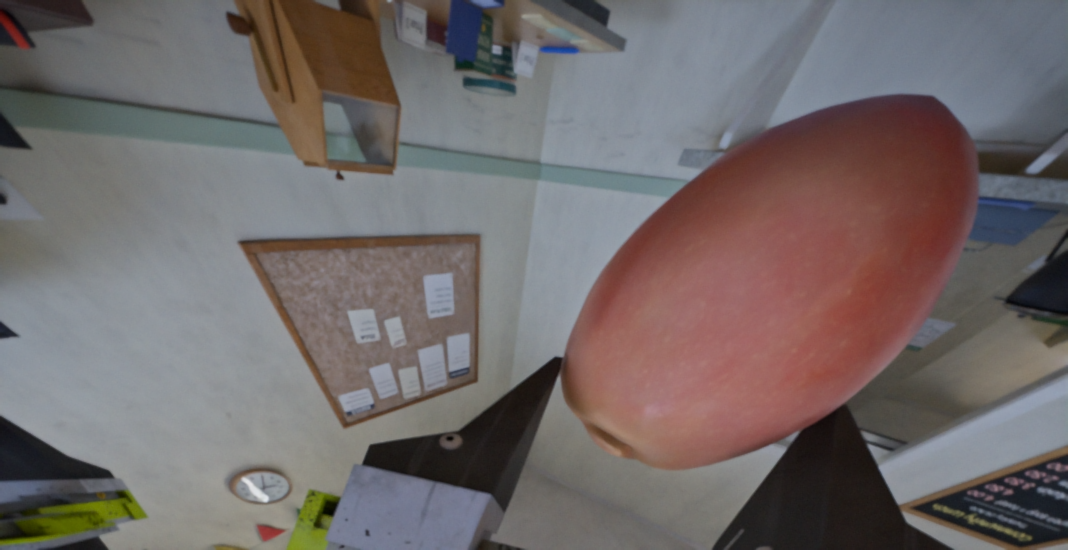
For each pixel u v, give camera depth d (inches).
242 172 34.08
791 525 2.70
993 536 58.90
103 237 31.14
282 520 75.55
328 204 40.63
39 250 29.33
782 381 2.03
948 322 116.16
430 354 69.23
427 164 44.24
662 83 42.32
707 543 104.57
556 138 52.13
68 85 25.10
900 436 159.27
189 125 29.64
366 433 73.78
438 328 65.73
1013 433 48.11
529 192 58.20
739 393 2.11
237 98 30.65
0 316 30.41
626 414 2.57
